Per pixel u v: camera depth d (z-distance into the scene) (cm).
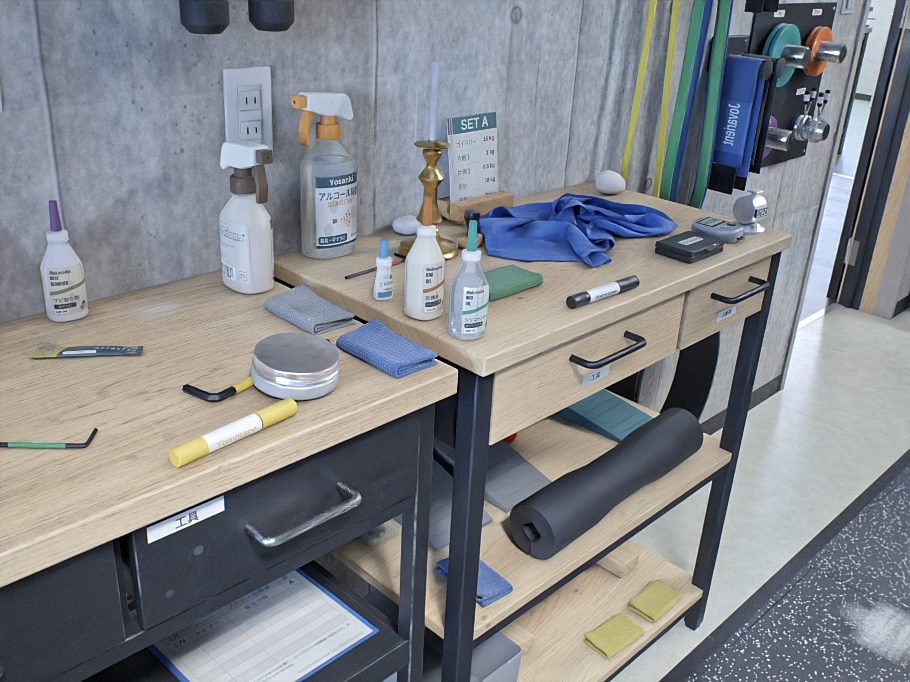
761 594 196.2
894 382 297.7
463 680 122.7
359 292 116.2
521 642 158.9
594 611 172.5
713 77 179.6
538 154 161.9
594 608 173.3
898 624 189.7
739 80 190.6
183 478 75.8
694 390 220.6
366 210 136.8
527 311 113.3
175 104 108.9
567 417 174.6
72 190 103.4
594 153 174.0
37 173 99.9
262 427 82.9
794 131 228.8
